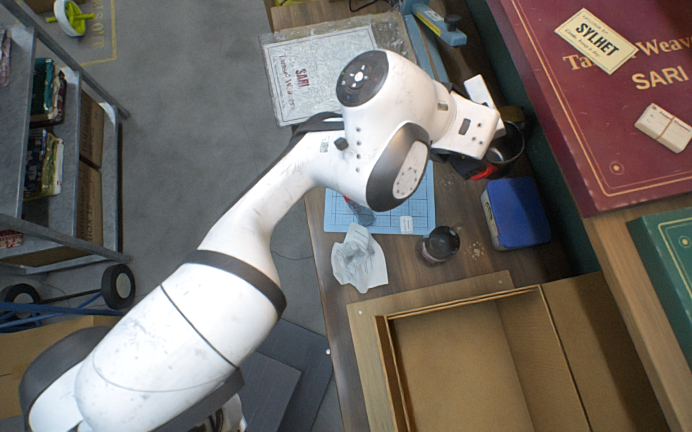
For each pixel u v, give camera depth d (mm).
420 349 886
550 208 1033
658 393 393
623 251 428
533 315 744
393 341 892
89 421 299
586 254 921
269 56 1123
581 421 643
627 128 450
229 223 406
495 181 968
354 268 947
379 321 588
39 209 1488
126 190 1942
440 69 1119
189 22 2310
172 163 1994
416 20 1175
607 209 416
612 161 435
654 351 393
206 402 336
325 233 1008
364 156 416
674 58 484
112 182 1828
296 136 498
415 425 834
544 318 705
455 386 860
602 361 589
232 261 350
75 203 1507
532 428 833
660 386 388
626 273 420
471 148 470
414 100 411
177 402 316
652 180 427
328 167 461
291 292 1774
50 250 1545
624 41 490
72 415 348
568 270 978
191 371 316
